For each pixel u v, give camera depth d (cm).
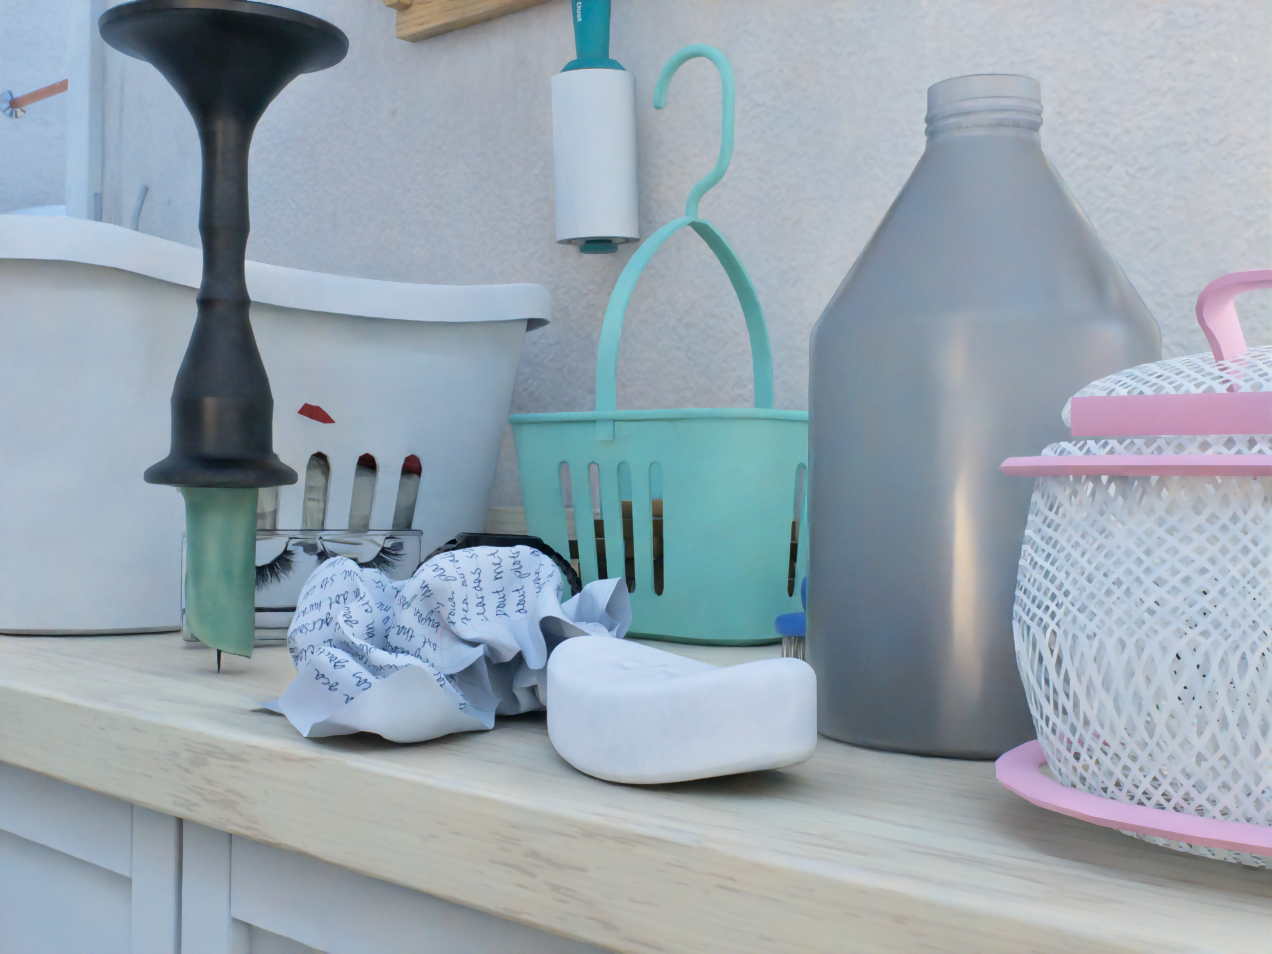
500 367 88.7
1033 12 77.5
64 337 70.0
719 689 36.7
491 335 87.5
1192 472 28.9
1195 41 71.7
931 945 29.2
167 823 51.9
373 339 81.3
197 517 58.8
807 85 87.4
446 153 109.8
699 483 71.0
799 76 87.8
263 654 66.6
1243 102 70.1
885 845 32.7
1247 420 28.8
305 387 78.6
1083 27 75.6
